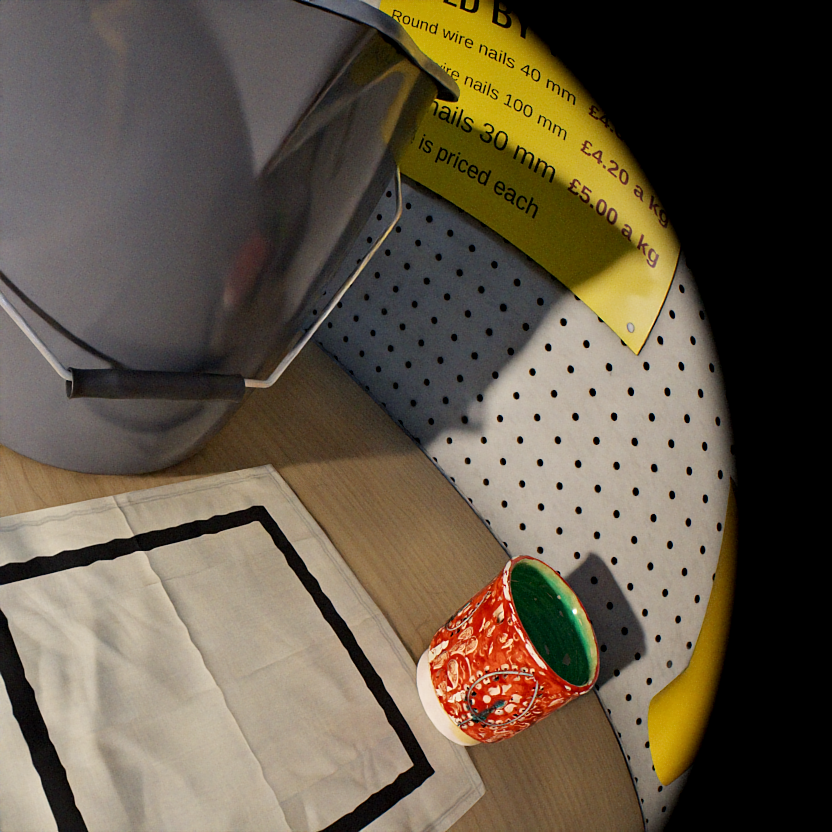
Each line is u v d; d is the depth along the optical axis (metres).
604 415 0.252
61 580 0.288
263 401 0.425
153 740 0.237
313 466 0.380
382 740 0.244
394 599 0.308
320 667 0.271
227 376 0.245
